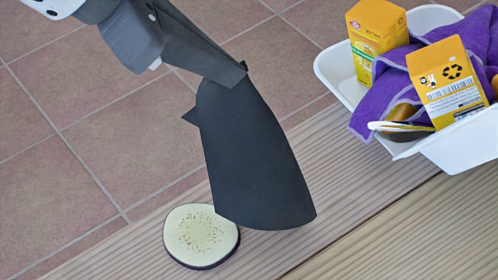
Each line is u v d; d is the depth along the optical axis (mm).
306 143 932
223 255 830
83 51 2470
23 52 2501
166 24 630
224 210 807
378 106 861
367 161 904
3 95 2379
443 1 2426
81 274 847
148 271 840
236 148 753
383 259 815
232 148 755
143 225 881
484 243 813
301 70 2299
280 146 756
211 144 775
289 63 2324
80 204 2064
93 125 2250
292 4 2502
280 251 837
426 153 818
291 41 2387
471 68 752
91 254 863
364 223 847
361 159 907
